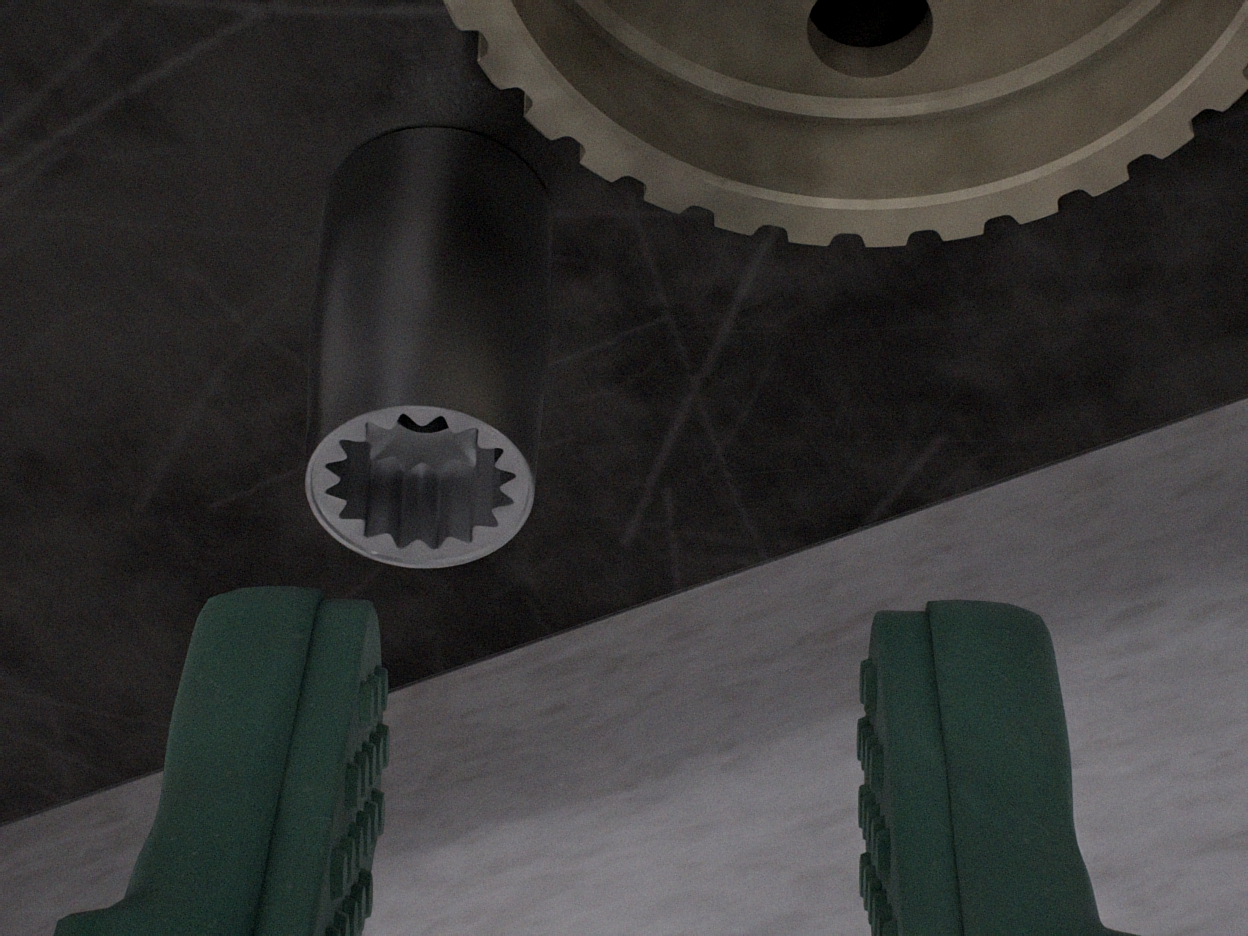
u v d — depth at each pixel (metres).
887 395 0.444
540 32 0.368
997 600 0.528
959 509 0.544
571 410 0.447
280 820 0.182
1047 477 0.539
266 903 0.176
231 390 0.444
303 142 0.413
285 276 0.429
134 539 0.466
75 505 0.461
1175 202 0.419
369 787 0.199
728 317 0.434
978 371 0.441
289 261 0.427
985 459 0.453
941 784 0.186
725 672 0.547
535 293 0.402
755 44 0.384
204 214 0.421
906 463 0.454
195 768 0.187
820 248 0.425
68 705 0.492
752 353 0.439
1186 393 0.444
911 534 0.546
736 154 0.383
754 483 0.457
